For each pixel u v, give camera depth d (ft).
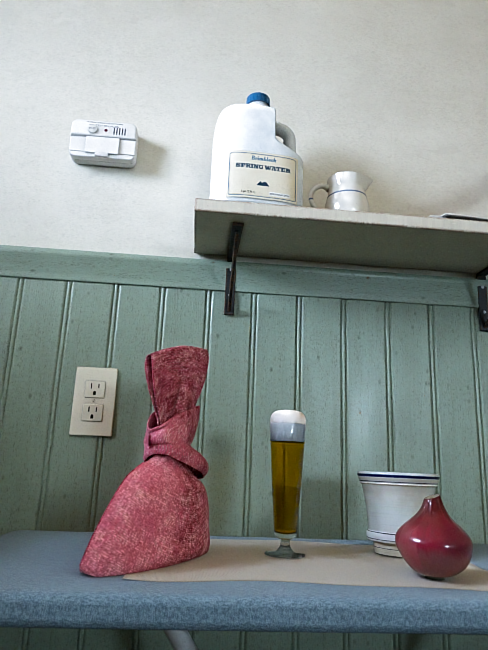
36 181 3.267
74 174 3.302
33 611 1.462
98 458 2.900
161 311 3.133
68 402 2.957
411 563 1.827
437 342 3.247
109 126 3.262
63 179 3.287
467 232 2.792
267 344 3.144
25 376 2.970
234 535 2.869
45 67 3.466
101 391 2.966
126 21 3.612
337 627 1.529
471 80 3.756
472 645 2.844
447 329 3.273
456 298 3.314
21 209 3.214
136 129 3.279
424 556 1.778
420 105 3.664
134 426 2.959
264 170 2.811
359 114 3.601
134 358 3.051
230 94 3.548
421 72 3.732
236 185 2.770
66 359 3.014
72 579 1.640
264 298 3.212
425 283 3.318
